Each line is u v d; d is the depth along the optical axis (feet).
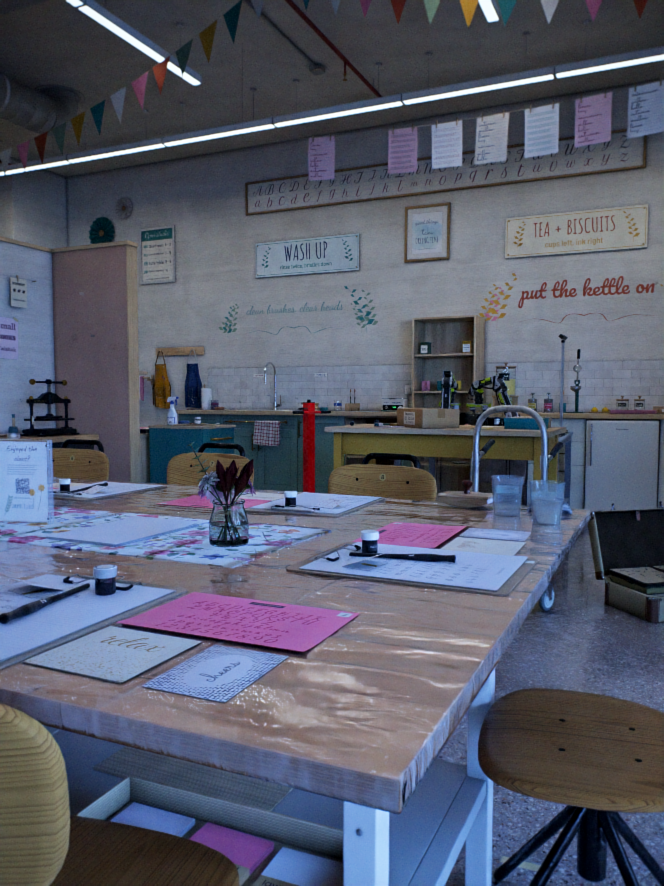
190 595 3.230
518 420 13.295
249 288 25.864
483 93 21.004
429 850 4.050
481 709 4.788
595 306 21.121
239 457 8.637
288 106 21.958
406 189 23.217
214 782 4.746
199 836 4.074
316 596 3.234
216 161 26.102
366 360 24.184
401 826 4.277
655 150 20.220
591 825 4.148
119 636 2.662
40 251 18.519
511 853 5.426
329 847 3.960
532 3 16.226
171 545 4.334
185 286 26.989
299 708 2.063
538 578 3.565
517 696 4.788
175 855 3.090
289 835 4.056
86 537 4.466
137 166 27.552
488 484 20.887
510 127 21.798
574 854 5.416
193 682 2.239
